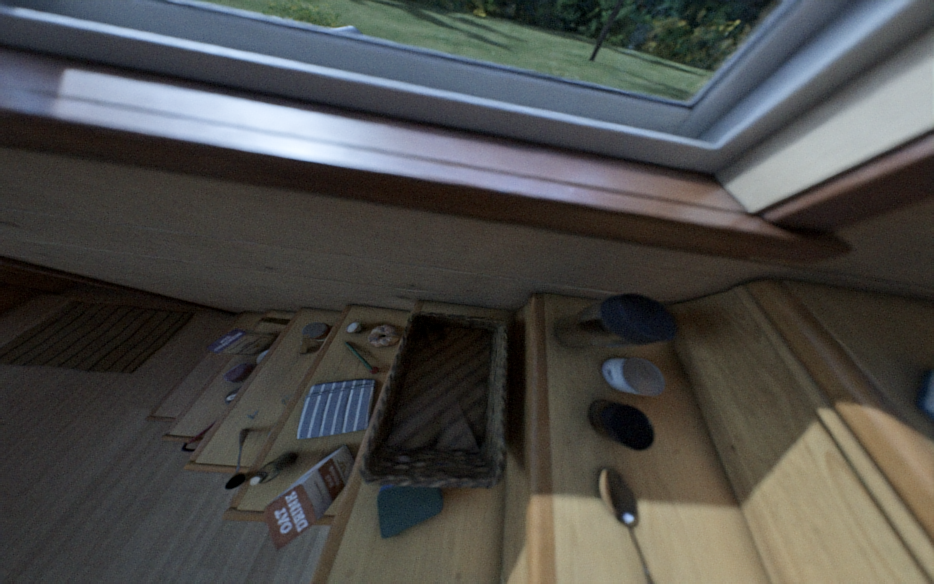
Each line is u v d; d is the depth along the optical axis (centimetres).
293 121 18.3
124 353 112.7
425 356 49.6
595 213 17.3
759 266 27.6
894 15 13.1
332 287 57.1
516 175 18.4
